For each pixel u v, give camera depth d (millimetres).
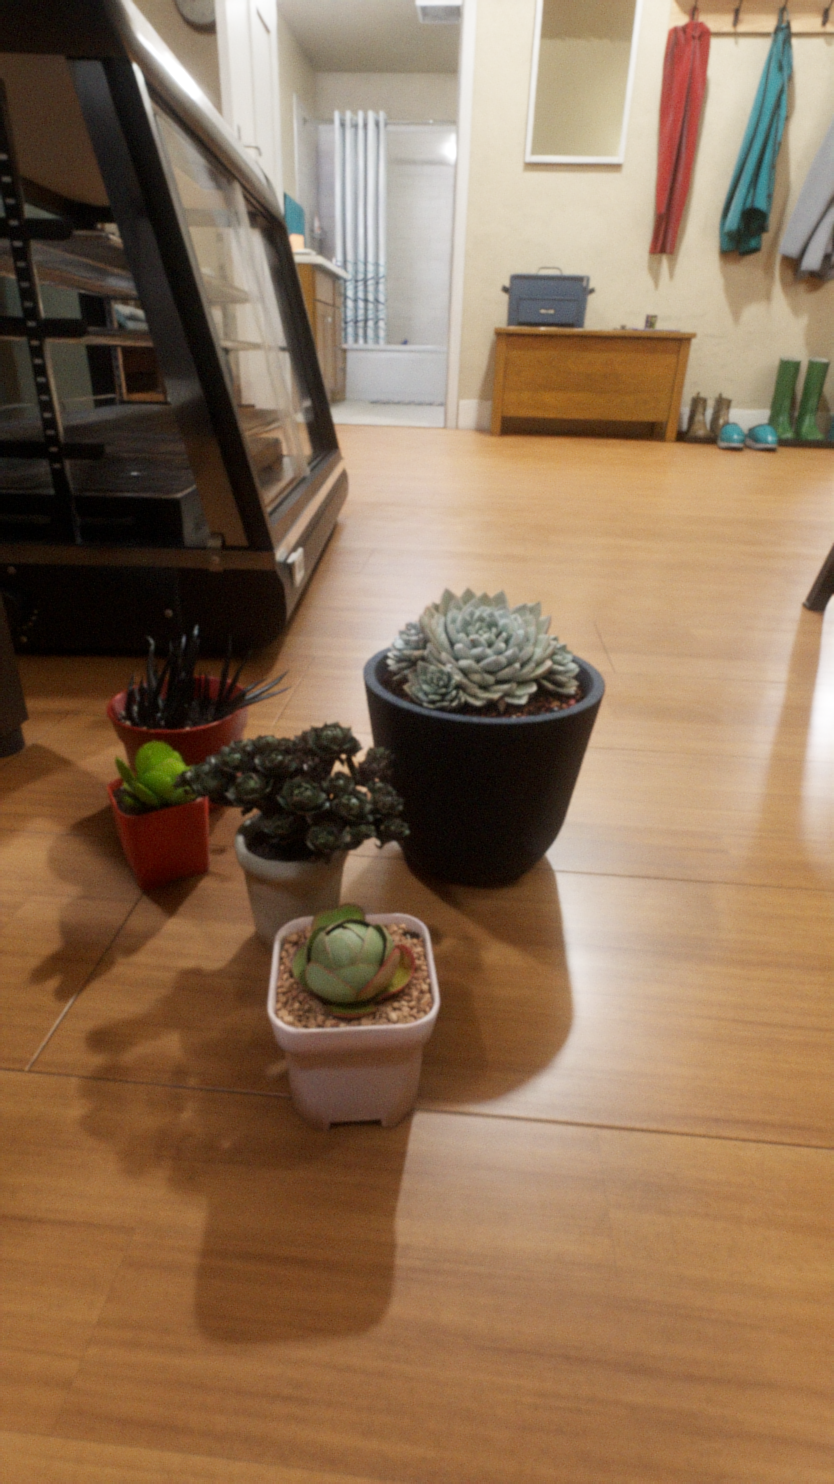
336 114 5786
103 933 442
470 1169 319
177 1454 233
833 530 1666
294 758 401
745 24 3177
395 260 6734
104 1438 236
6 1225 293
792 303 3614
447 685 445
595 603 1094
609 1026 390
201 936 442
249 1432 238
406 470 2392
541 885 495
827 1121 344
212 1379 251
